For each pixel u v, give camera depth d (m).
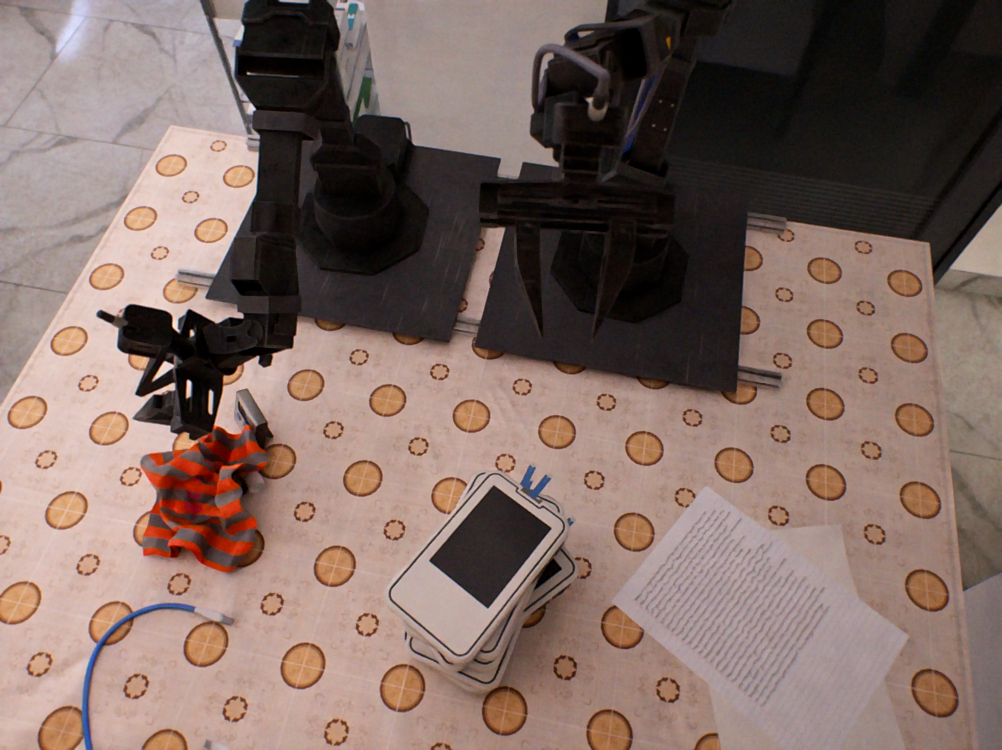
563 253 1.207
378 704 0.909
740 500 1.040
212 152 1.362
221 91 2.714
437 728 0.897
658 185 1.035
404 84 2.063
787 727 0.898
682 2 0.784
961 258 2.191
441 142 2.212
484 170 1.308
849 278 1.229
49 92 2.706
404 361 1.147
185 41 2.849
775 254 1.253
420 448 1.076
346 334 1.171
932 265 2.175
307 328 1.176
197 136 1.382
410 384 1.127
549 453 1.073
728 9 0.820
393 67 2.023
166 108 2.669
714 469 1.062
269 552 1.000
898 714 0.907
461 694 0.915
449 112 2.113
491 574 0.805
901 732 0.898
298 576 0.985
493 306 1.166
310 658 0.935
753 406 1.112
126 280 1.220
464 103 2.076
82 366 1.140
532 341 1.135
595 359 1.120
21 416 1.098
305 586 0.979
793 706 0.910
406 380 1.131
